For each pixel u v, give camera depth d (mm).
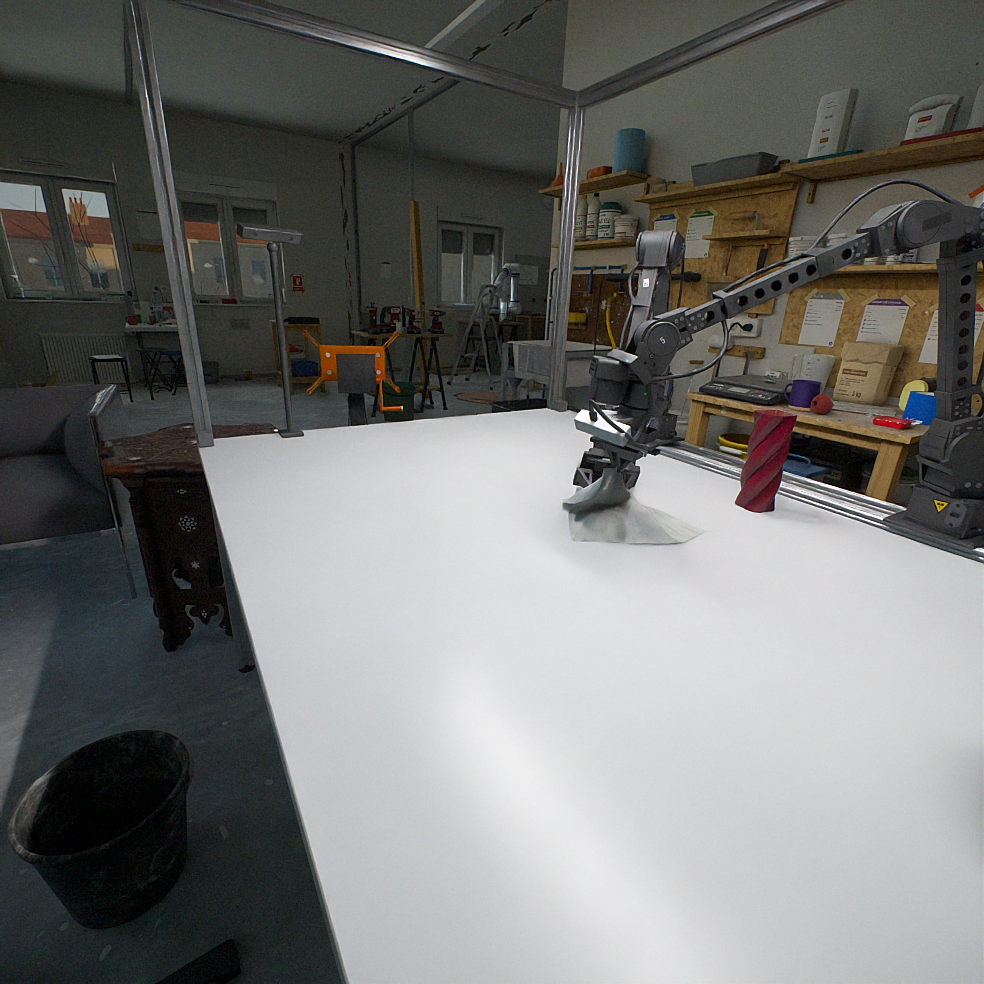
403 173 7249
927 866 398
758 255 2378
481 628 664
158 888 1016
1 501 1756
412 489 1127
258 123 6052
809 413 1831
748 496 1071
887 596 773
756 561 865
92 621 1880
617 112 2944
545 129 5896
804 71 2137
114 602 1996
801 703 558
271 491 1087
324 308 7254
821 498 1102
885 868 396
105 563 2271
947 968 337
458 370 7990
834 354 2201
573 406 3652
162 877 1016
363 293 7471
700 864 394
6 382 3670
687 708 545
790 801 447
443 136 6296
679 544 915
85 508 1851
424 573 790
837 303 2160
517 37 3828
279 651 609
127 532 2560
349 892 367
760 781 465
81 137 5445
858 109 2005
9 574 2159
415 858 391
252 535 891
